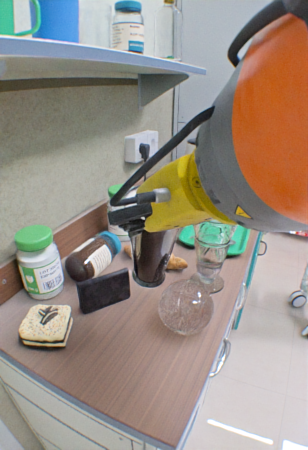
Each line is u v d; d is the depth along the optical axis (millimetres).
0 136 477
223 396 1213
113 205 201
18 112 499
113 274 523
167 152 163
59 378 394
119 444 398
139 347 458
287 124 88
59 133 616
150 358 438
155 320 515
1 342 444
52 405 453
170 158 1249
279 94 86
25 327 431
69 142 653
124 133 864
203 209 205
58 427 522
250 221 158
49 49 303
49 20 360
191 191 205
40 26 365
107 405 359
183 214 214
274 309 1747
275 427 1050
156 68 575
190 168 203
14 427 640
